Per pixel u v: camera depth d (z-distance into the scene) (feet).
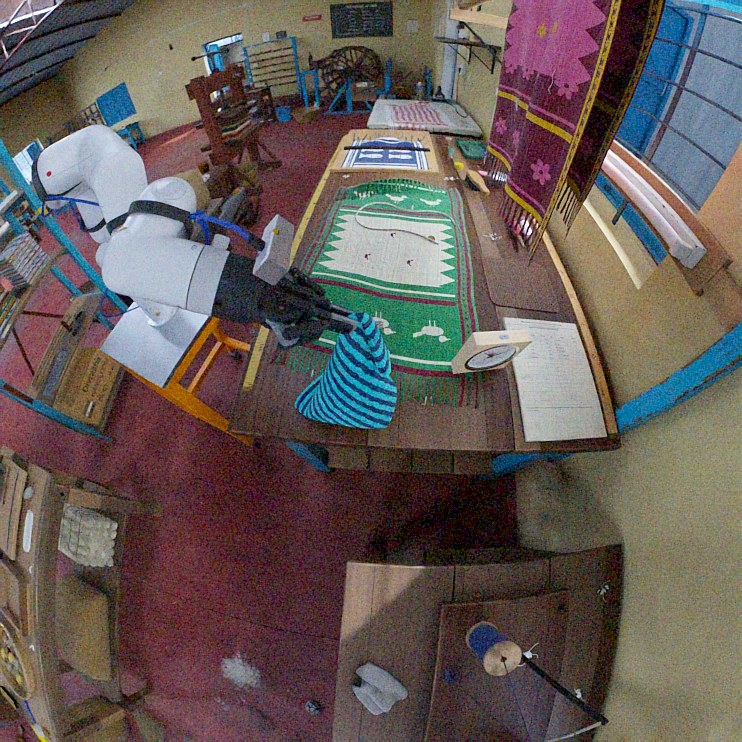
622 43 0.447
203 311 0.892
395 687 1.103
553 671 1.021
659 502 1.252
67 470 3.942
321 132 10.974
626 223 2.086
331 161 3.537
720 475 0.817
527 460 2.585
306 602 3.239
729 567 0.555
